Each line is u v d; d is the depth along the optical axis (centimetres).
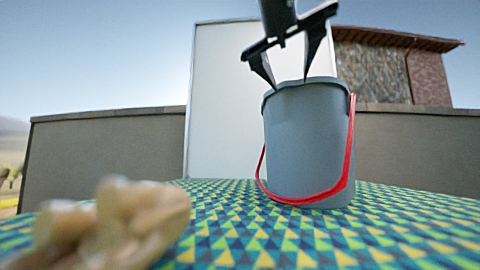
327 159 26.6
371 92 519.9
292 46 86.8
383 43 539.0
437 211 20.3
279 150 32.3
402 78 520.9
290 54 86.3
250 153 80.5
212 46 90.6
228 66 88.0
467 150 83.1
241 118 83.3
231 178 79.5
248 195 39.3
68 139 101.5
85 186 95.8
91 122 101.9
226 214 24.9
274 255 13.6
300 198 26.1
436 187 81.9
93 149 99.0
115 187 7.0
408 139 87.2
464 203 22.5
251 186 53.9
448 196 27.8
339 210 25.5
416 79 514.6
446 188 81.2
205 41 91.4
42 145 102.7
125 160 96.4
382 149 87.6
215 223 21.1
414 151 85.9
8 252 10.9
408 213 21.1
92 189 95.2
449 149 84.2
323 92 27.4
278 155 32.6
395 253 12.1
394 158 86.3
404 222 18.2
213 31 92.0
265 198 35.9
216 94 86.2
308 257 13.1
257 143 80.9
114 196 6.9
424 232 14.8
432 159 84.3
